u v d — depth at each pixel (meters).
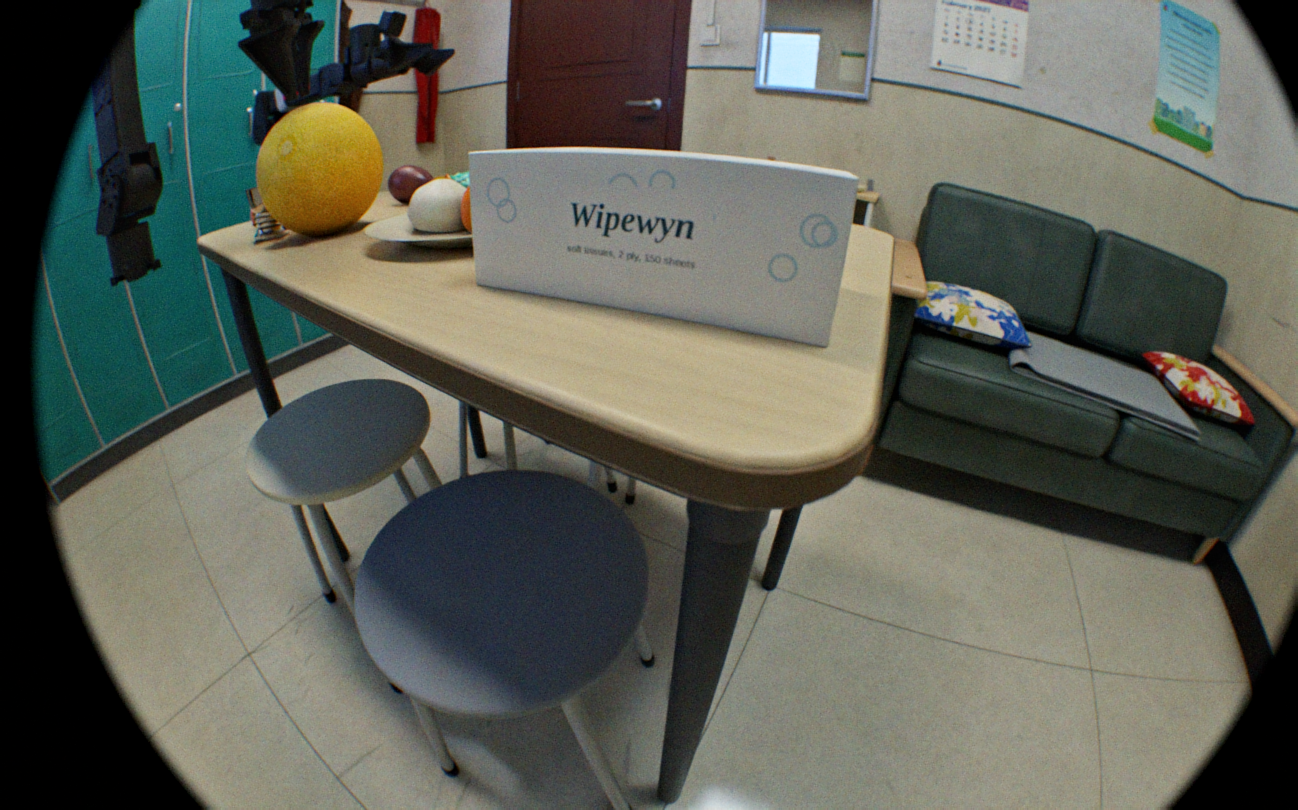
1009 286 1.233
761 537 1.026
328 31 1.149
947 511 1.111
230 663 0.491
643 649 0.668
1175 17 0.709
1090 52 0.967
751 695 0.674
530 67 1.931
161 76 0.641
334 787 0.388
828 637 0.783
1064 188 1.213
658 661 0.728
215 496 0.839
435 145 2.328
